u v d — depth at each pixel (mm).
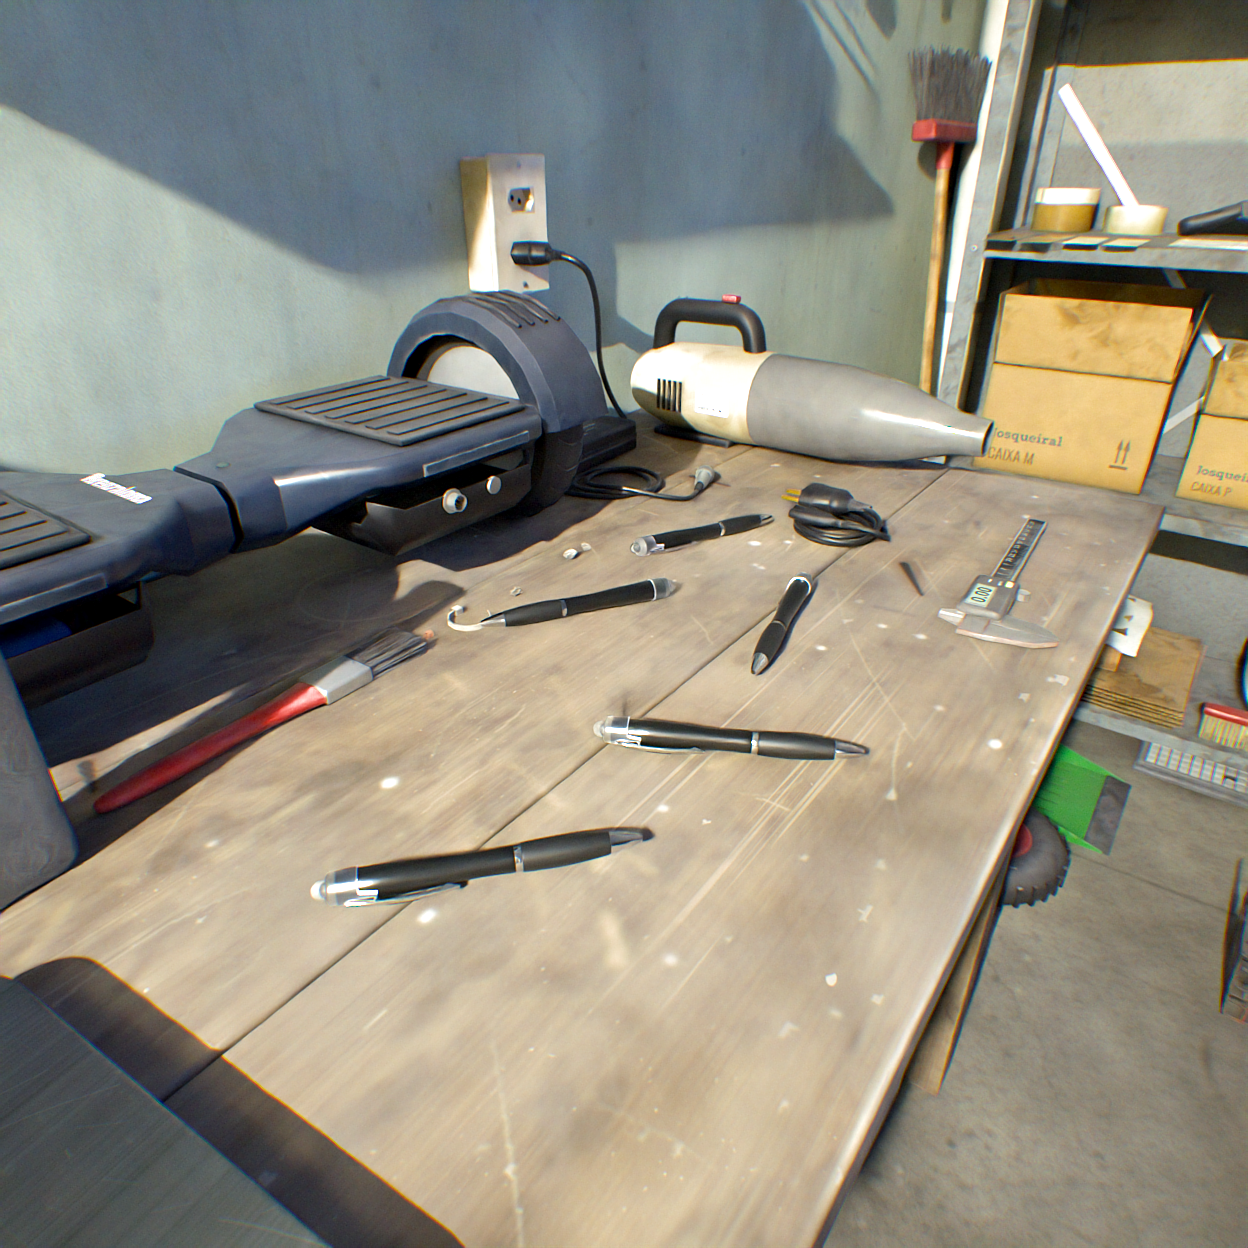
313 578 641
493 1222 254
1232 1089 1136
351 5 645
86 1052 282
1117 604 612
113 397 587
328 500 535
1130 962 1316
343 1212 256
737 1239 250
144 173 564
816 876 377
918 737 469
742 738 447
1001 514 765
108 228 556
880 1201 1012
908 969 334
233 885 371
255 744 460
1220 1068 1163
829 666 534
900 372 1867
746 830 403
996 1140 1076
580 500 790
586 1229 253
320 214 672
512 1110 284
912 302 1804
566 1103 286
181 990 324
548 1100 287
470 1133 277
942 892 370
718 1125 280
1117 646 1688
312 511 537
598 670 528
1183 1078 1150
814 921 355
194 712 486
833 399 1608
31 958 337
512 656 542
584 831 402
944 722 481
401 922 353
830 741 444
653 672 526
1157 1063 1169
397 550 573
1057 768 1730
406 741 463
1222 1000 1251
